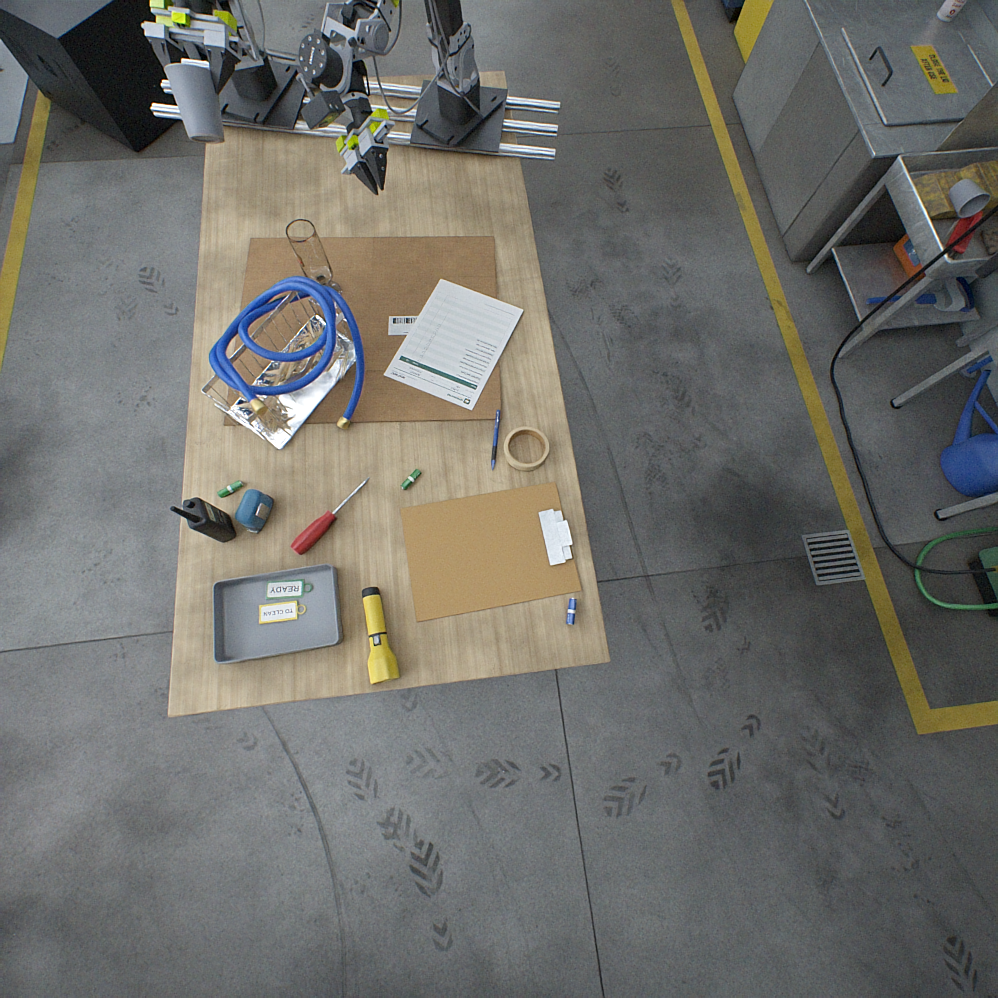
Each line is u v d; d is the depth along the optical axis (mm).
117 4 1954
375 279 1158
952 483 1918
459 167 1276
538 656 924
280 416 1018
